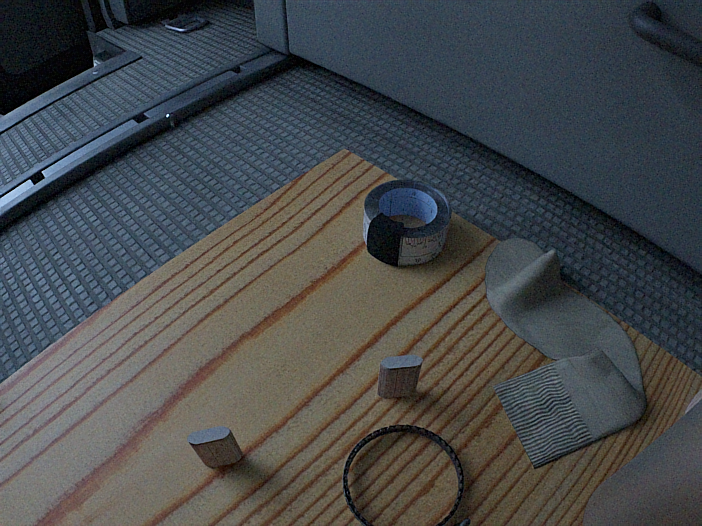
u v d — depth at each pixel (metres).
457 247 0.375
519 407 0.289
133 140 0.460
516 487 0.259
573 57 0.309
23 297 0.346
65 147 0.472
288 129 0.476
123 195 0.419
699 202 0.295
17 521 0.237
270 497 0.258
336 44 0.468
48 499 0.248
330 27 0.459
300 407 0.294
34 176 0.425
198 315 0.336
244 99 0.515
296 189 0.418
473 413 0.290
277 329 0.329
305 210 0.401
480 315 0.335
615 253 0.372
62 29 0.730
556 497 0.254
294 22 0.490
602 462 0.265
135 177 0.435
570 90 0.326
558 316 0.331
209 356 0.316
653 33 0.225
